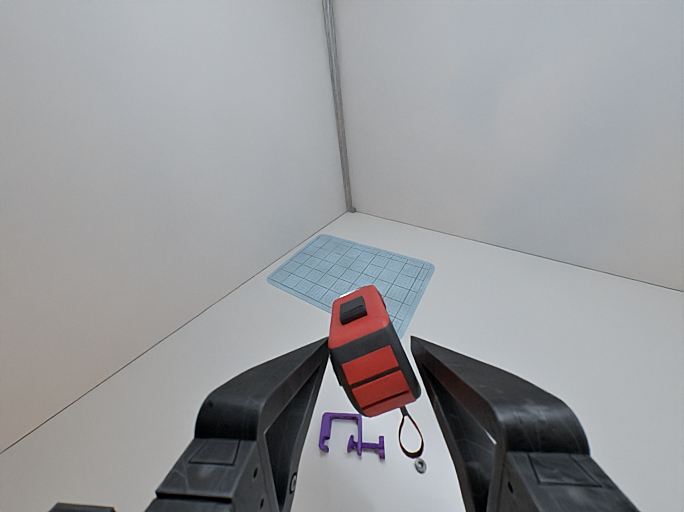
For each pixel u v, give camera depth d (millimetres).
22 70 303
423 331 492
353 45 632
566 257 595
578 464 51
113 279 446
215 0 435
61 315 405
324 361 124
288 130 646
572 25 398
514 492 51
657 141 409
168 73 415
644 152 425
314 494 314
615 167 457
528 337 454
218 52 463
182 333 565
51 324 399
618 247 521
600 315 474
